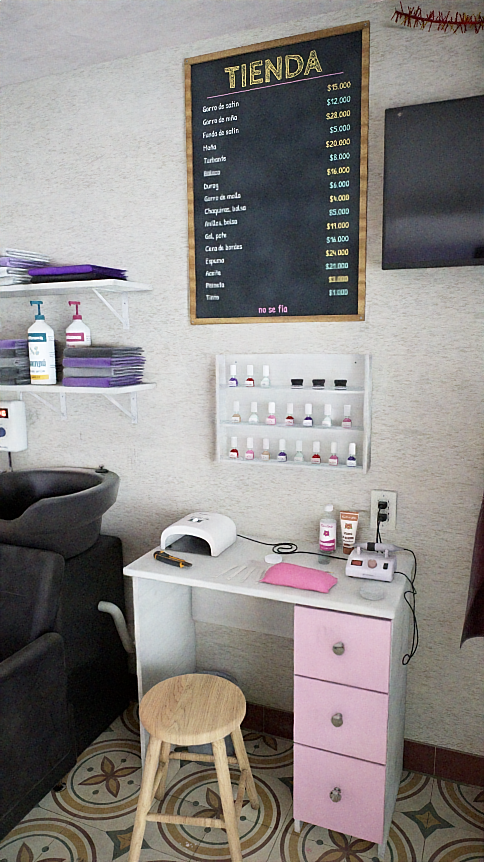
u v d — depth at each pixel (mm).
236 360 1993
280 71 1792
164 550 1932
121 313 2146
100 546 2133
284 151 1825
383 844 1638
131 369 2054
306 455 1951
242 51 1818
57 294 2217
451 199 1592
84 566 2025
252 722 2196
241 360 1986
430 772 1958
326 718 1623
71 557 1959
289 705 2132
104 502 1989
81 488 2179
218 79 1869
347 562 1705
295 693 1648
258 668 2157
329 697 1610
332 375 1876
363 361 1832
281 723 2149
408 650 1929
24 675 1578
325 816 1673
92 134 2079
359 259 1782
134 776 1977
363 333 1828
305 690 1635
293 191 1834
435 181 1600
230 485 2085
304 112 1784
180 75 1923
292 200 1839
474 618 1826
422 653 1913
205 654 2237
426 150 1596
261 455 1970
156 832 1747
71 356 1976
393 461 1853
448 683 1895
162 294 2071
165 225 2026
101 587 2123
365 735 1586
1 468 2486
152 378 2139
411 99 1673
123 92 2009
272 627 2063
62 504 1832
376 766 1588
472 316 1701
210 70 1874
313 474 1961
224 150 1897
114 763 2039
